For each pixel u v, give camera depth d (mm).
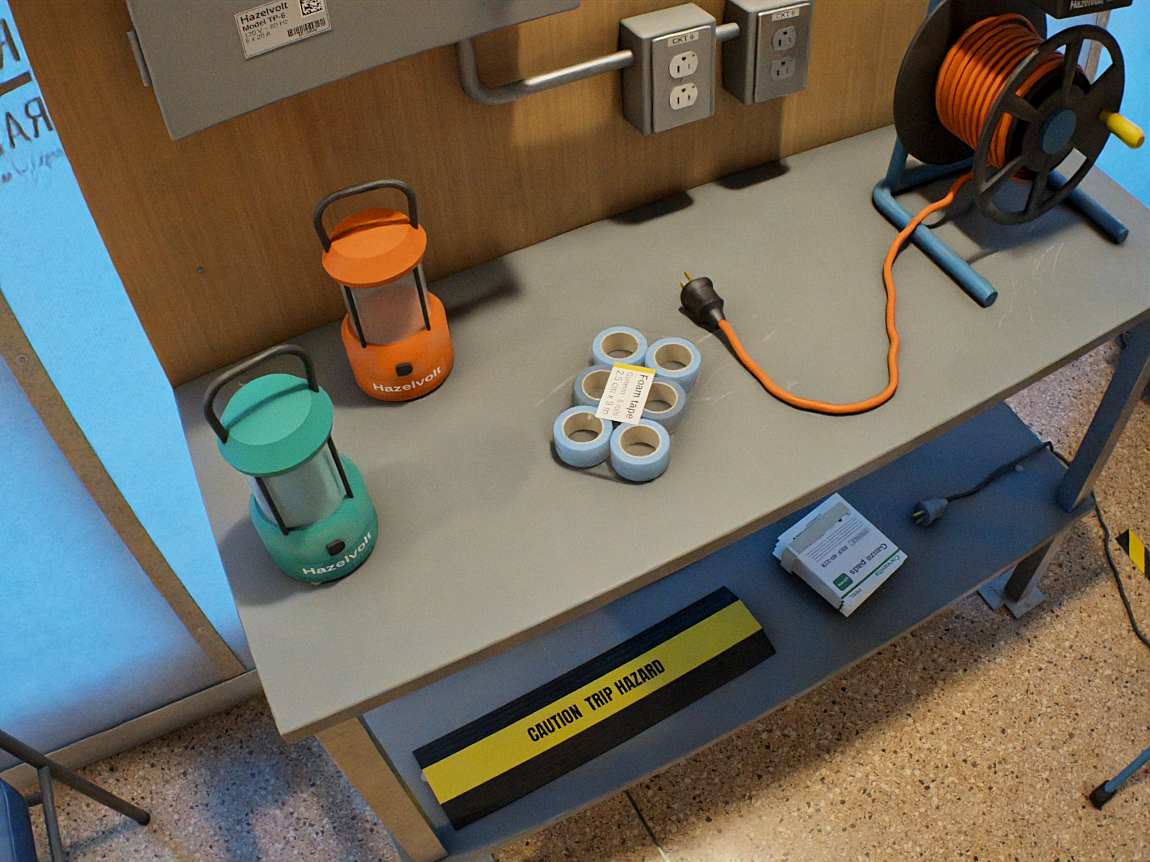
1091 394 1971
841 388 946
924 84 1004
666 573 849
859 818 1446
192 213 876
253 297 981
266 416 727
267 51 684
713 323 992
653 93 970
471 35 758
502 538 861
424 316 916
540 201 1074
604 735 1259
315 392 752
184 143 821
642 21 939
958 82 973
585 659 1346
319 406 744
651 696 1286
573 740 1253
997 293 1000
